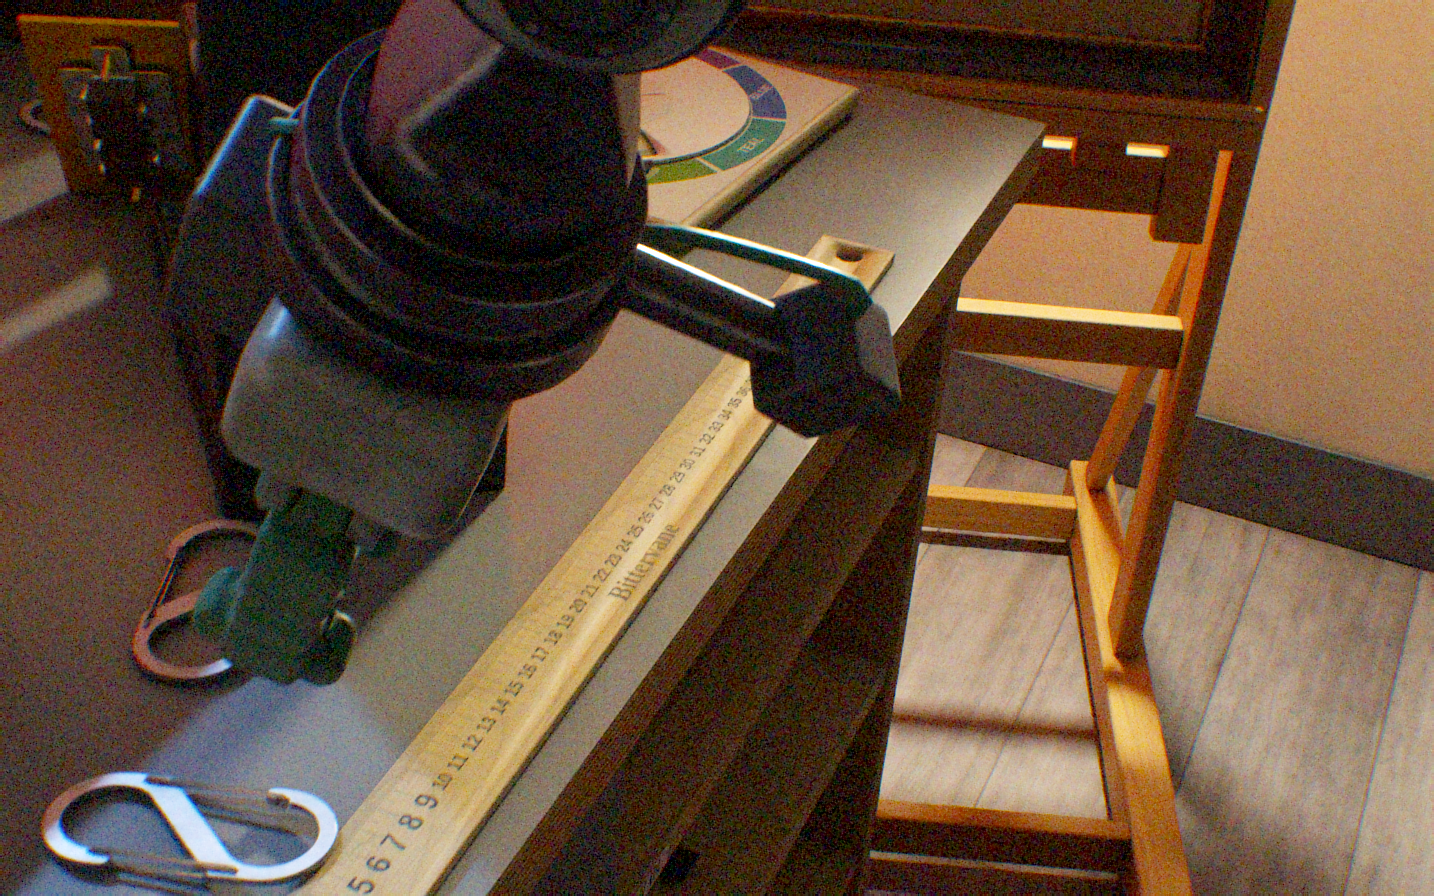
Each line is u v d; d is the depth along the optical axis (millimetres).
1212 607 2099
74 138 930
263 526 398
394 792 644
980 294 2229
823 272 394
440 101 330
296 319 368
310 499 395
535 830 644
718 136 1025
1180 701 1973
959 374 2283
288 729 672
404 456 369
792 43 1546
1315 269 2064
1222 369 2160
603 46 307
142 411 818
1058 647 2028
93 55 876
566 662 702
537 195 342
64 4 1076
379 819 634
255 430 374
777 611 1067
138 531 754
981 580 2110
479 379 367
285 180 371
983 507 2126
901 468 1184
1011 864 1777
